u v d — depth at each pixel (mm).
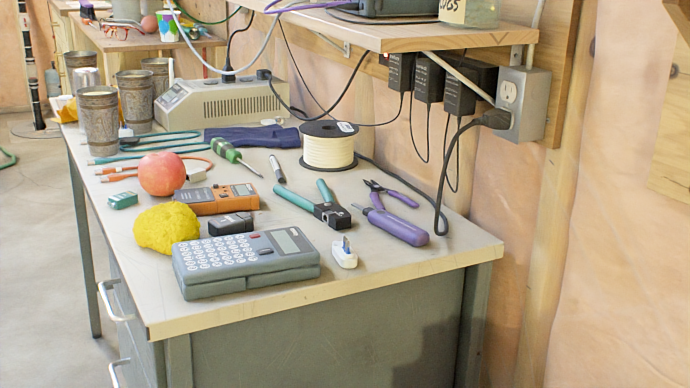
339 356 1045
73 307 2270
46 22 4376
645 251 890
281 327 975
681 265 848
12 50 4347
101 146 1396
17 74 4414
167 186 1185
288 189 1265
